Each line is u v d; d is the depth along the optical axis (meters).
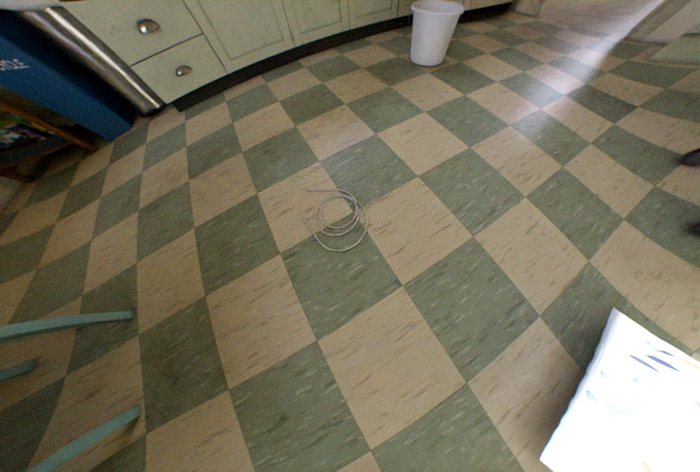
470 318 0.457
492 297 0.472
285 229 0.617
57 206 0.814
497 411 0.361
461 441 0.345
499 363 0.404
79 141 0.922
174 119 1.027
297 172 0.721
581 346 0.391
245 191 0.705
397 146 0.734
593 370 0.317
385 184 0.660
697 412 0.250
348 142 0.768
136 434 0.389
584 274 0.463
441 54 0.937
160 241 0.645
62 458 0.309
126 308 0.540
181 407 0.412
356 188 0.663
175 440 0.380
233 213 0.666
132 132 1.041
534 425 0.339
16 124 0.819
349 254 0.562
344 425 0.382
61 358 0.483
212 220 0.662
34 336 0.443
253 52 0.967
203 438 0.380
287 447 0.368
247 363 0.455
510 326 0.436
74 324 0.392
